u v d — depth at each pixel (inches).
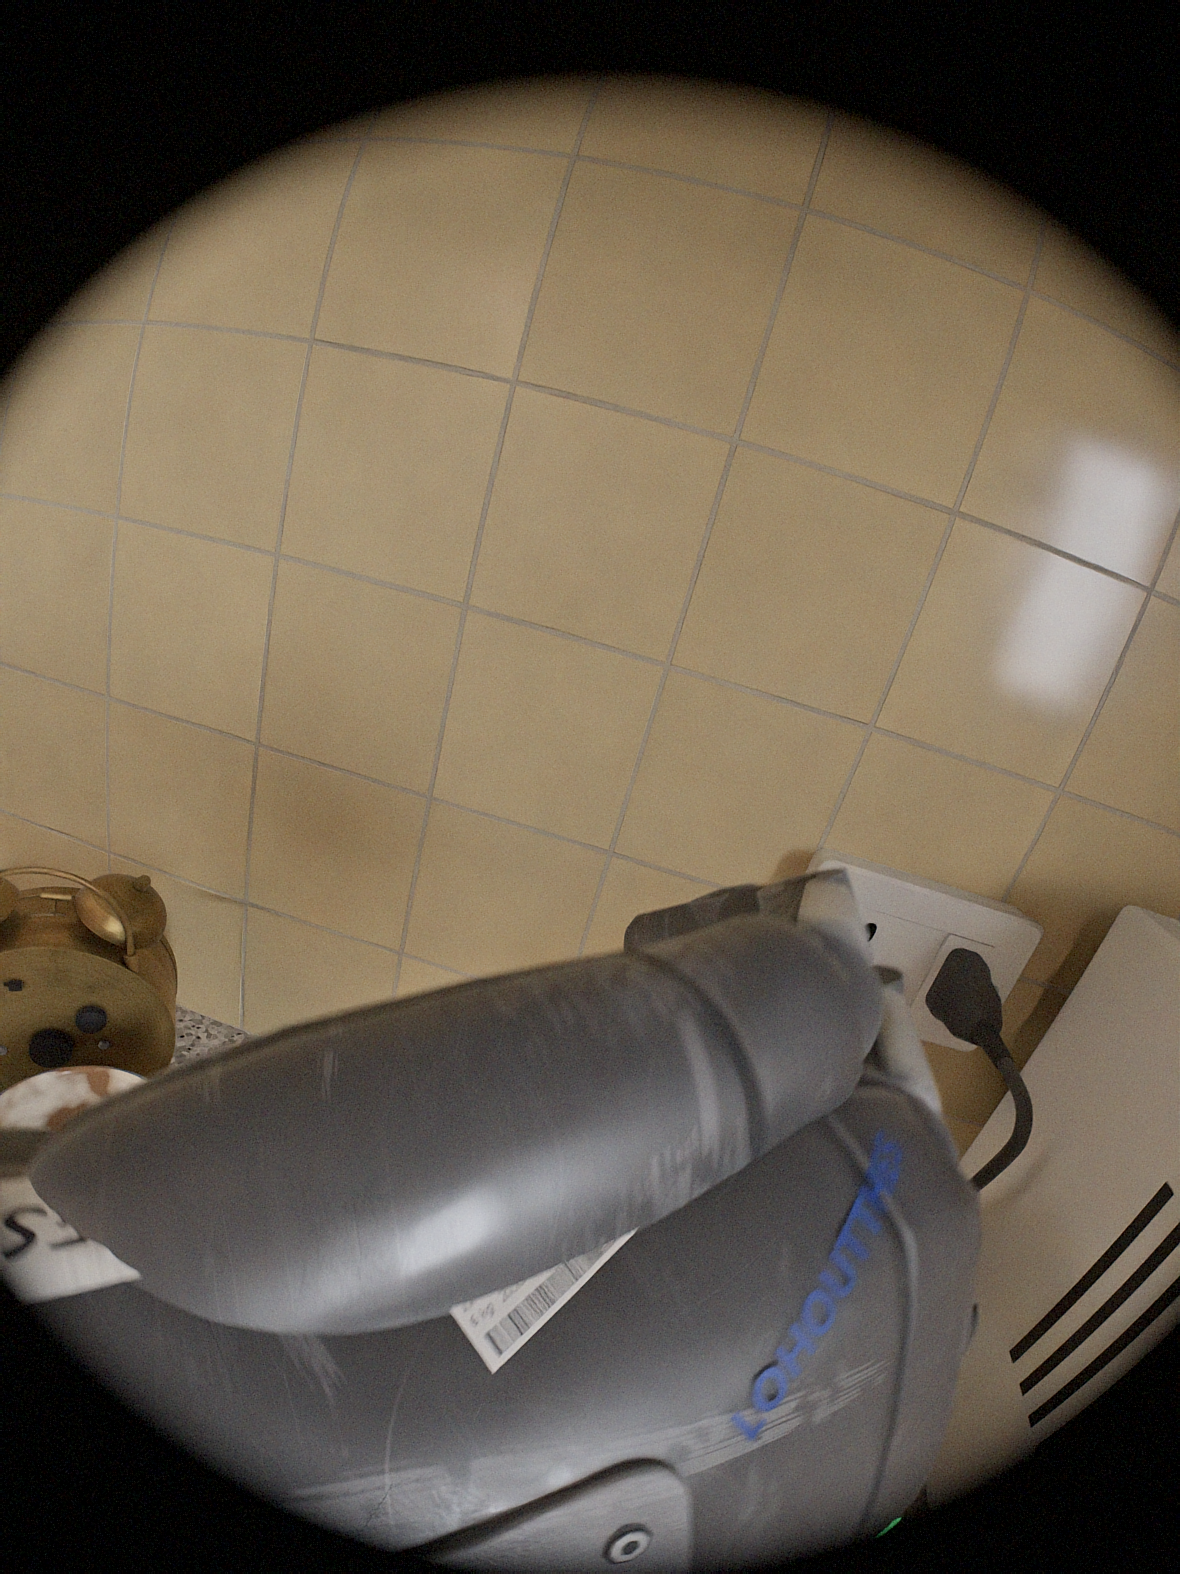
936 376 9.87
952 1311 2.09
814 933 2.44
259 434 11.42
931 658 11.42
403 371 10.81
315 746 13.43
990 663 11.31
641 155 9.18
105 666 13.39
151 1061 12.53
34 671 13.66
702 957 2.10
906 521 10.71
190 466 11.75
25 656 13.56
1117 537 10.29
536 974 2.00
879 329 9.74
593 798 13.08
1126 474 9.92
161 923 12.19
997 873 12.59
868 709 11.86
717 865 13.25
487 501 11.43
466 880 14.06
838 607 11.33
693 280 9.83
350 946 15.02
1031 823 12.17
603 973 1.99
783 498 10.85
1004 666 11.29
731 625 11.66
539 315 10.28
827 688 11.82
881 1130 2.16
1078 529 10.35
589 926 14.08
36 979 10.68
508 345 10.49
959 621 11.14
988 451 10.15
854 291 9.59
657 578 11.54
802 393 10.24
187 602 12.69
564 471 11.11
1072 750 11.61
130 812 14.58
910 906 12.05
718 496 10.96
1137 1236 8.03
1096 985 10.73
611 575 11.61
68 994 11.10
